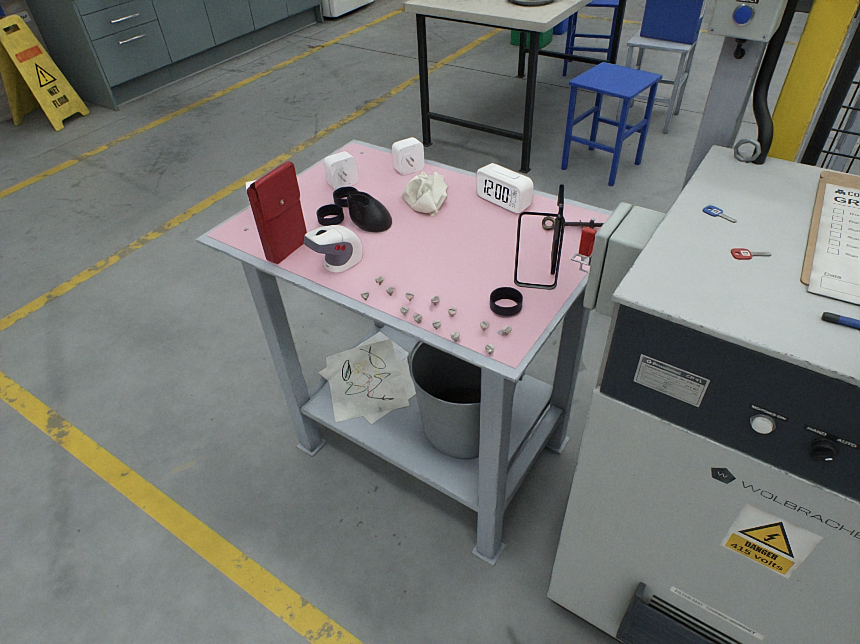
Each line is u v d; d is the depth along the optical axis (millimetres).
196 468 1843
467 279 1161
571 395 1681
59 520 1732
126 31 3812
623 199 2868
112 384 2122
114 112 3934
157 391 2087
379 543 1636
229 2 4349
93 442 1935
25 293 2536
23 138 3697
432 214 1337
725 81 998
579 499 1085
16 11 3749
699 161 1101
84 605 1547
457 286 1147
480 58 4365
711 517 911
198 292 2487
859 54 928
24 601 1562
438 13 2786
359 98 3920
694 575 1025
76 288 2545
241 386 2087
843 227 839
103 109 3980
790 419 724
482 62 4303
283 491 1769
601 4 3674
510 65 4234
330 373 1806
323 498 1746
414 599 1520
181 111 3894
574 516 1129
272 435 1923
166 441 1925
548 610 1485
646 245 836
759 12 853
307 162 3294
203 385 2098
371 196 1273
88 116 3904
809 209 882
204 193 3093
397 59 4429
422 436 1619
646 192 2905
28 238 2852
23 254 2754
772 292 750
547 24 2552
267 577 1579
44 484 1825
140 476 1830
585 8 5146
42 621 1522
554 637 1439
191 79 4317
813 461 717
